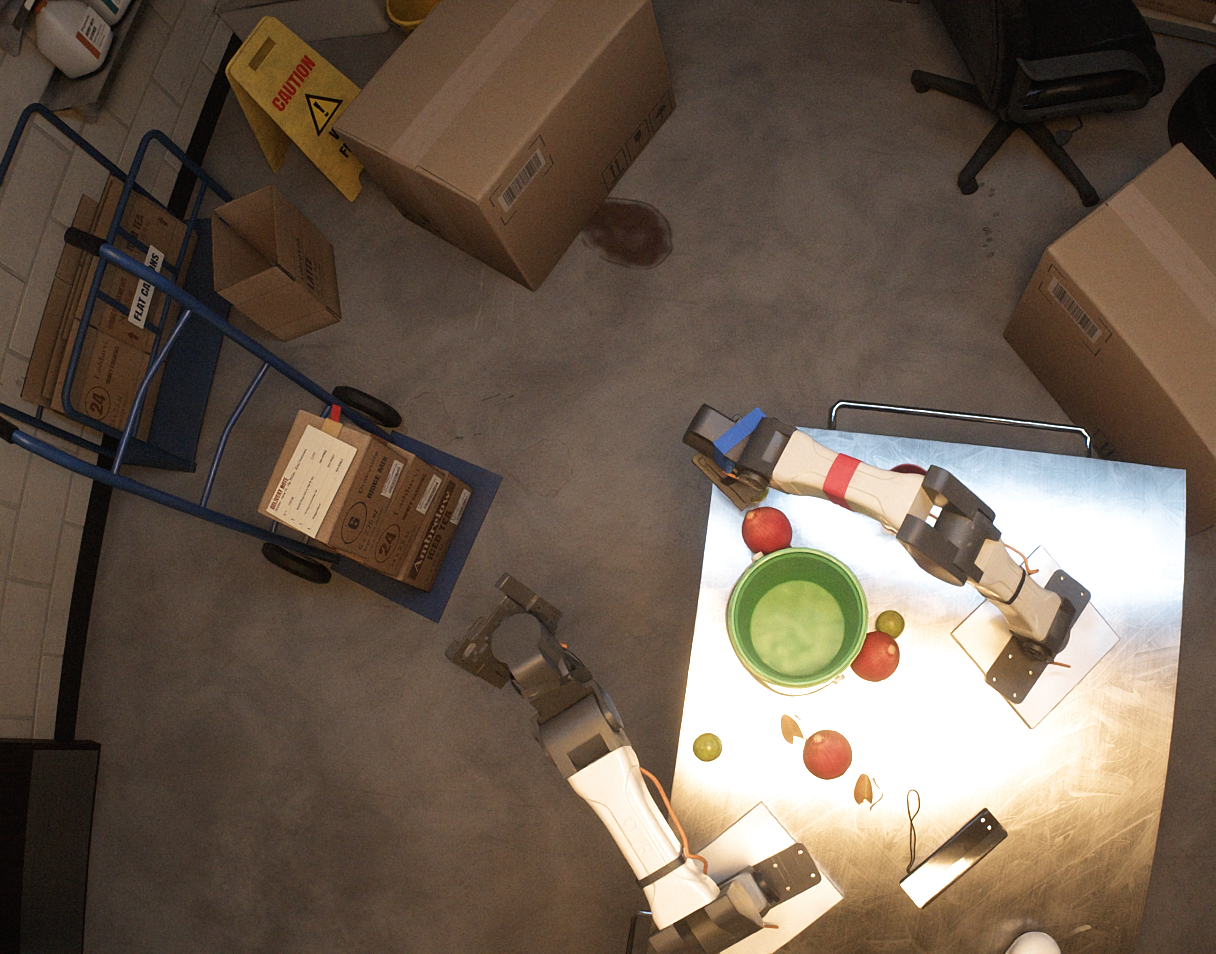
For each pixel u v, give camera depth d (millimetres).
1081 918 1182
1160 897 1910
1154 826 1191
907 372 2323
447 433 2511
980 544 1015
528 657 915
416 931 2235
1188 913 1881
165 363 2715
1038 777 1247
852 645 1166
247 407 2651
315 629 2461
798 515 1398
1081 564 1301
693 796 1336
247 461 2612
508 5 2178
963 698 1295
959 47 1940
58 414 2359
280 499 1890
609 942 2148
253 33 2223
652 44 2268
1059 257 1789
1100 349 1851
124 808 2456
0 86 1939
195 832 2400
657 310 2479
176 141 2754
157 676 2524
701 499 2350
